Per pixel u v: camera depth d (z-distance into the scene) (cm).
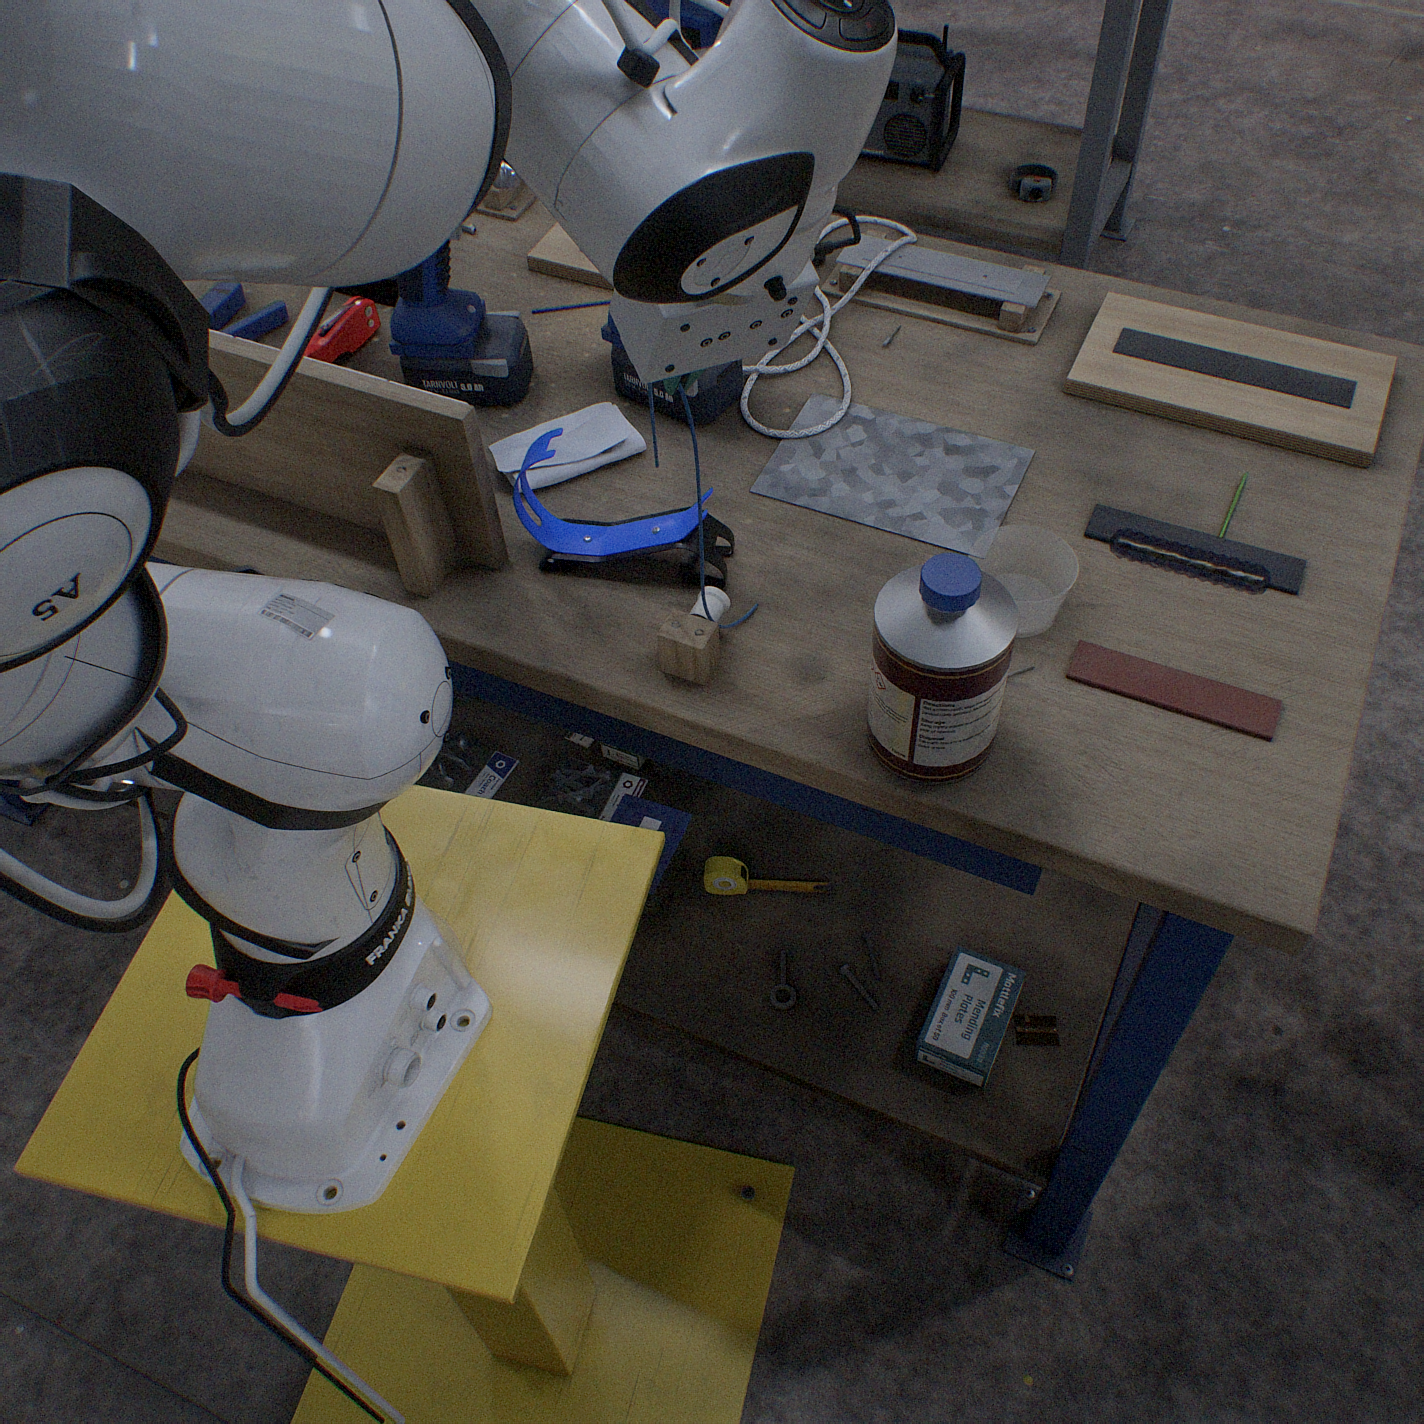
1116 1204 169.9
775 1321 162.8
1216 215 303.5
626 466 124.1
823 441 125.0
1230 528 116.6
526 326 137.8
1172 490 119.7
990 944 168.5
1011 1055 159.4
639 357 82.8
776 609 112.6
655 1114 179.2
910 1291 164.4
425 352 125.7
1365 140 320.9
